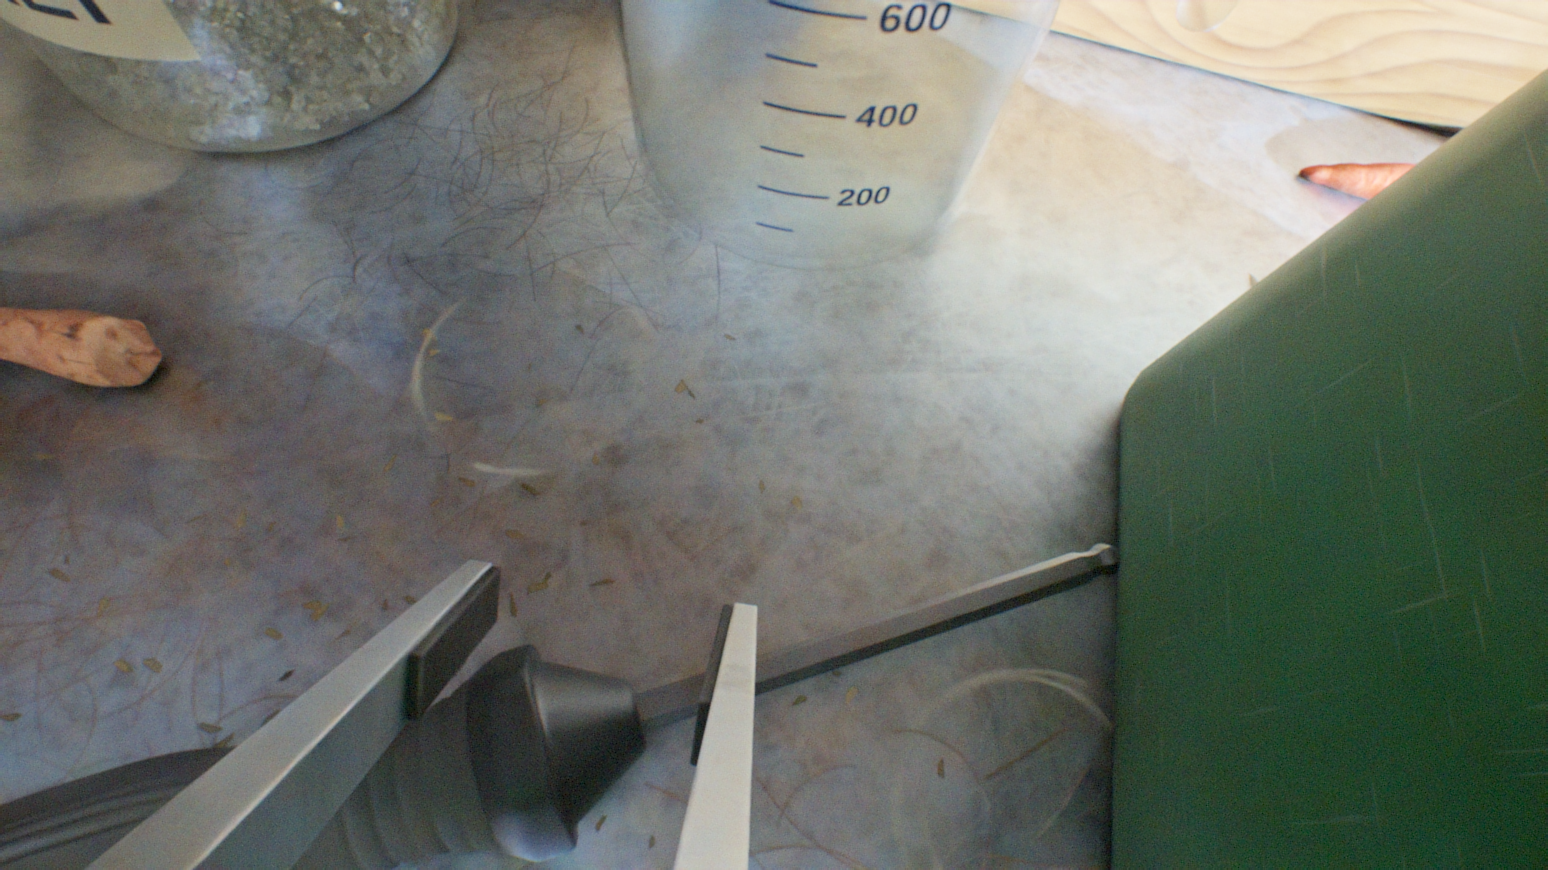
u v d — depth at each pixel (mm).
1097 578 187
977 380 209
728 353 206
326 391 191
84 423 181
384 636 125
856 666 173
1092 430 206
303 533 175
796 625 176
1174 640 154
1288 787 118
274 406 188
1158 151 256
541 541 179
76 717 155
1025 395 209
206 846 84
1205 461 160
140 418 183
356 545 175
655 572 178
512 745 129
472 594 143
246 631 165
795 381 204
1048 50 273
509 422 191
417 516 179
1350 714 111
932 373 209
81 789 128
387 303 203
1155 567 167
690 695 148
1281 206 250
